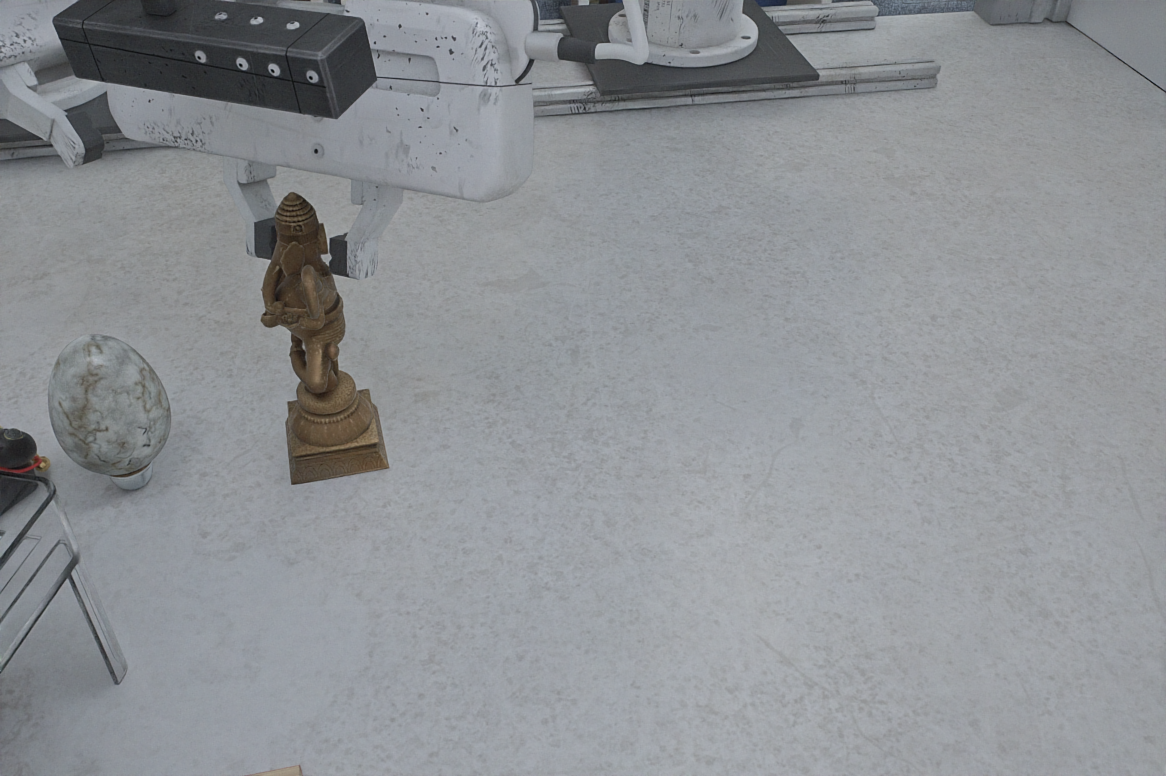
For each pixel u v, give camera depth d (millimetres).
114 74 415
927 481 545
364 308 656
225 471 546
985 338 638
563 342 631
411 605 482
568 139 829
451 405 587
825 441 568
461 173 435
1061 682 453
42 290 668
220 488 537
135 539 510
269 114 461
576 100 858
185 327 640
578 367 614
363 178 454
